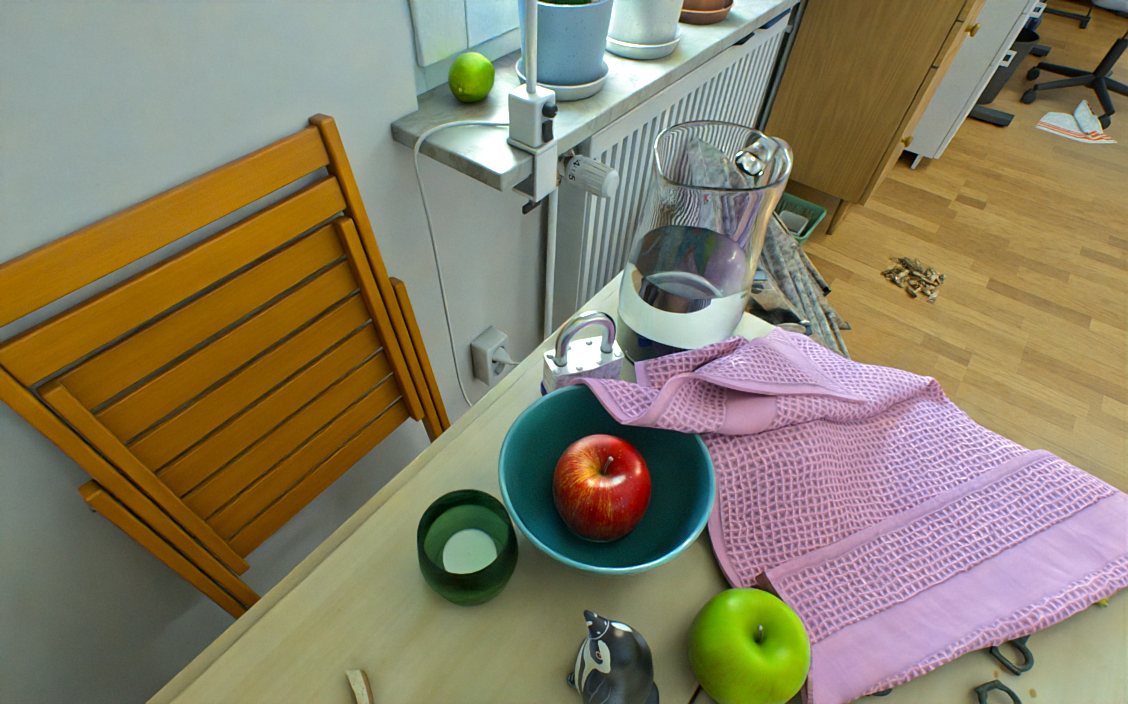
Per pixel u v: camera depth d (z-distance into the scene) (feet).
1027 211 6.568
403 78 2.226
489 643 1.226
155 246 1.713
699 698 1.164
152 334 1.850
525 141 2.116
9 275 1.471
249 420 2.281
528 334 4.306
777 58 5.604
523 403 1.644
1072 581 1.272
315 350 2.399
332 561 1.336
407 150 2.434
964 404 4.718
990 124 7.945
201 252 1.826
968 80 6.251
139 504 1.983
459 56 2.291
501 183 2.072
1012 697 1.158
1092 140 7.678
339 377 2.565
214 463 2.233
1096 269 5.899
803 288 4.637
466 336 3.608
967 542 1.365
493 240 3.301
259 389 2.259
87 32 1.408
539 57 2.316
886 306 5.477
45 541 2.014
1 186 1.427
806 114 5.511
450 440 1.658
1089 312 5.471
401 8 2.062
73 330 1.634
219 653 1.279
